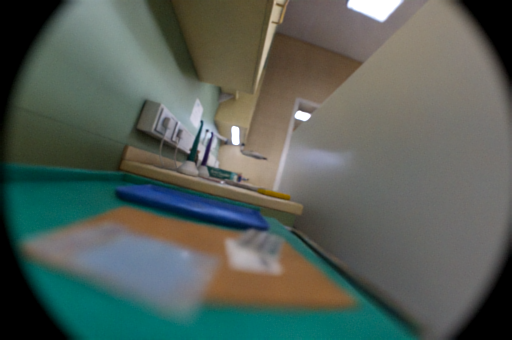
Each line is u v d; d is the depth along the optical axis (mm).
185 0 521
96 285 91
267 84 2932
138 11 411
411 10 1897
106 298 85
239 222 325
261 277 160
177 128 808
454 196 255
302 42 3062
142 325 77
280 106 2933
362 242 454
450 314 195
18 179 191
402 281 301
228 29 632
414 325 136
